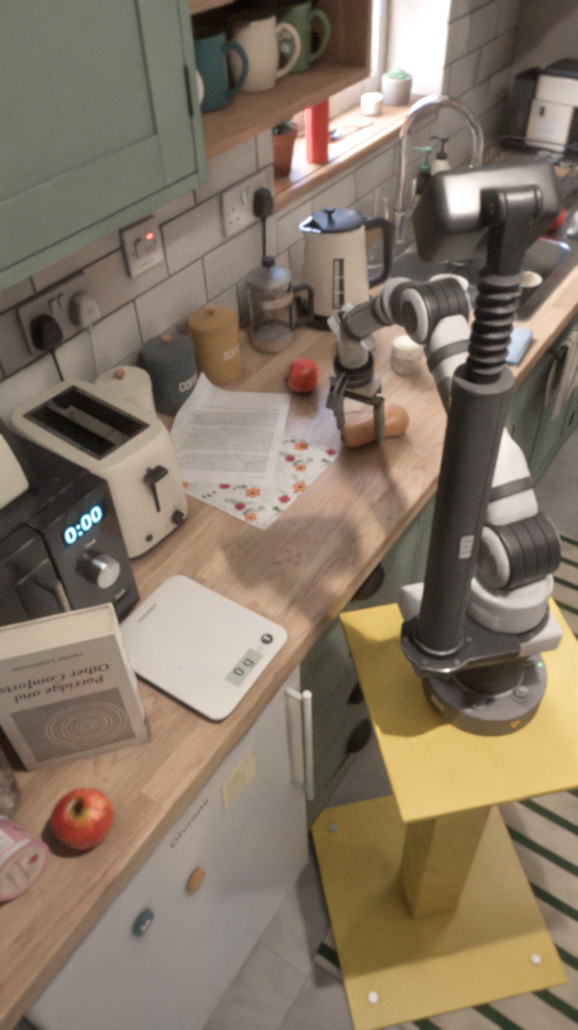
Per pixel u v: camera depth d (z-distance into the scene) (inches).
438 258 23.55
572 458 106.45
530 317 65.80
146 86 33.13
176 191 36.77
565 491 101.62
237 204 59.72
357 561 46.09
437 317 34.07
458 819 50.46
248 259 64.29
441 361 34.28
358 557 46.32
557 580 90.27
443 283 34.50
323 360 62.35
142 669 40.14
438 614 32.75
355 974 60.82
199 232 57.75
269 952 62.80
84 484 36.85
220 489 51.22
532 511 33.57
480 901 64.40
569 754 39.22
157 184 35.56
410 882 61.99
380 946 62.20
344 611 50.95
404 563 58.90
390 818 69.77
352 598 51.05
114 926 36.71
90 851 34.04
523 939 62.22
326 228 60.65
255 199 60.99
